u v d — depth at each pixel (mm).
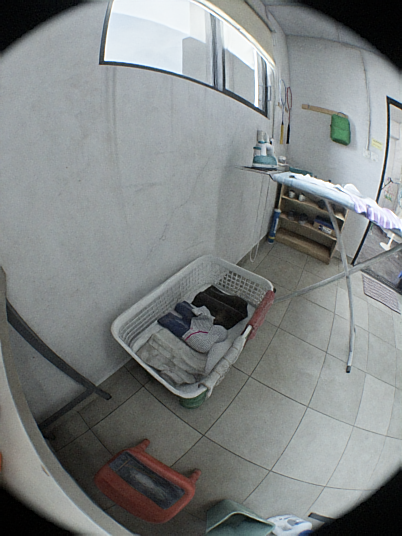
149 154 474
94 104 266
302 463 373
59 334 463
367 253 1838
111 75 235
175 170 584
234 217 1102
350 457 270
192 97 454
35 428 75
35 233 316
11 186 220
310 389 706
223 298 854
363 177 1075
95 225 450
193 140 573
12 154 186
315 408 608
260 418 635
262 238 1805
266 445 511
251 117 774
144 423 631
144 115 384
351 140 956
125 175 451
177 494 210
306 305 1196
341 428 453
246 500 270
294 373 805
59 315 447
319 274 1479
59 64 120
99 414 632
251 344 988
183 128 510
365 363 719
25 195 259
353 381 656
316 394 672
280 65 704
